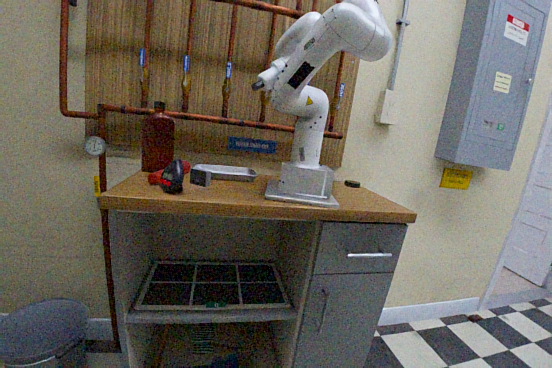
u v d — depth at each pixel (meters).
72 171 0.802
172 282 0.784
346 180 0.930
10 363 0.604
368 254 0.648
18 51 0.672
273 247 1.009
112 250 0.561
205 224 0.923
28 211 0.800
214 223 0.930
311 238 0.678
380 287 0.742
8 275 0.837
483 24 0.859
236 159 0.913
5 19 0.640
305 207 0.594
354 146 0.999
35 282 0.867
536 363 1.076
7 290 0.849
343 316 0.742
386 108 0.938
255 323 1.084
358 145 1.002
